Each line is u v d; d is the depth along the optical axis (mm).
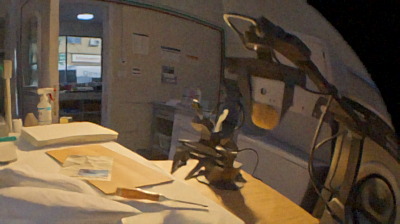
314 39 641
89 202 342
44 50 1425
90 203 339
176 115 2222
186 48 2437
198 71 2668
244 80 300
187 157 626
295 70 236
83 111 4515
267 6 1377
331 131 961
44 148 968
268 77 291
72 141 1025
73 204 328
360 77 692
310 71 247
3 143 1057
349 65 782
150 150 3049
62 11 3817
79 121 4807
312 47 717
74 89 4237
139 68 2462
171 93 2768
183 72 2633
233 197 786
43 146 981
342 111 255
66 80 5707
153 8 2024
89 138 1040
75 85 4654
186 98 2712
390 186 420
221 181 862
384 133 383
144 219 515
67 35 4973
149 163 824
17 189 350
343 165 824
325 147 1112
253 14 1713
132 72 2473
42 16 1332
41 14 1335
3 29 1832
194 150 601
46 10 1214
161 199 566
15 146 1005
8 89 1074
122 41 2222
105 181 671
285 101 270
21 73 2056
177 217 522
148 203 576
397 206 350
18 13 1697
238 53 2387
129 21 2095
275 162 1355
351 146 312
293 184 1242
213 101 2992
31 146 999
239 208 717
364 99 851
